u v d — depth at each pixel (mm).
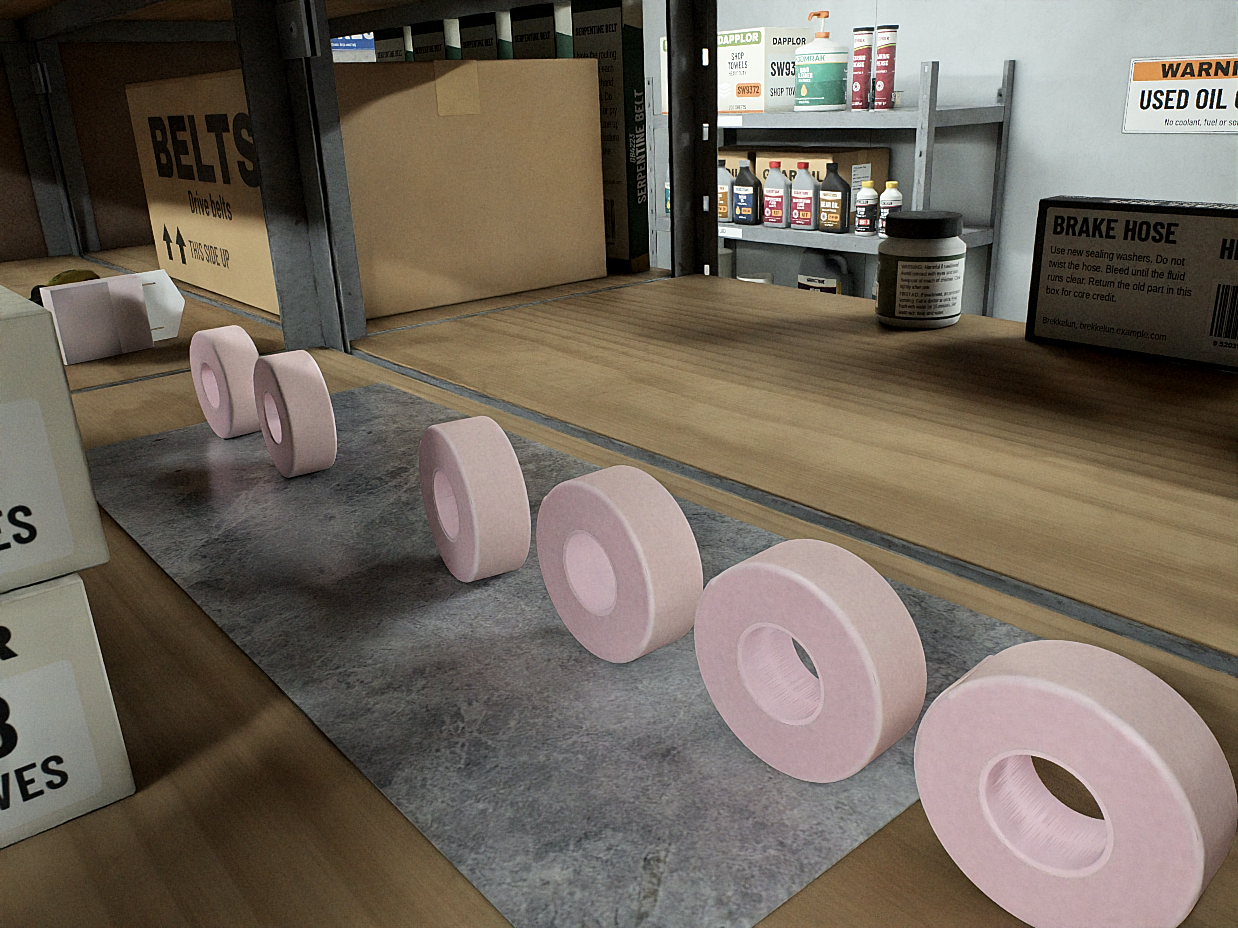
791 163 3377
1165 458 544
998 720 237
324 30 818
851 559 289
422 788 305
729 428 621
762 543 460
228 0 1309
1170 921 219
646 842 280
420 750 323
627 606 347
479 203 1019
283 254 842
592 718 336
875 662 269
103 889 271
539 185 1059
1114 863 225
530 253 1073
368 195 942
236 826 294
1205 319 695
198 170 1090
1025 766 260
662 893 262
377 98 924
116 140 1555
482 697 351
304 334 872
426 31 1358
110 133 1547
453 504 444
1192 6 2630
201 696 360
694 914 254
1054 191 3042
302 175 833
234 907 264
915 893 259
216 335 613
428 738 329
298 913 261
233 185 1017
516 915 256
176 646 394
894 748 315
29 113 1467
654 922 252
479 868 273
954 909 254
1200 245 685
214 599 429
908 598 406
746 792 298
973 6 3086
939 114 2853
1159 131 2769
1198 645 367
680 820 288
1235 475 517
